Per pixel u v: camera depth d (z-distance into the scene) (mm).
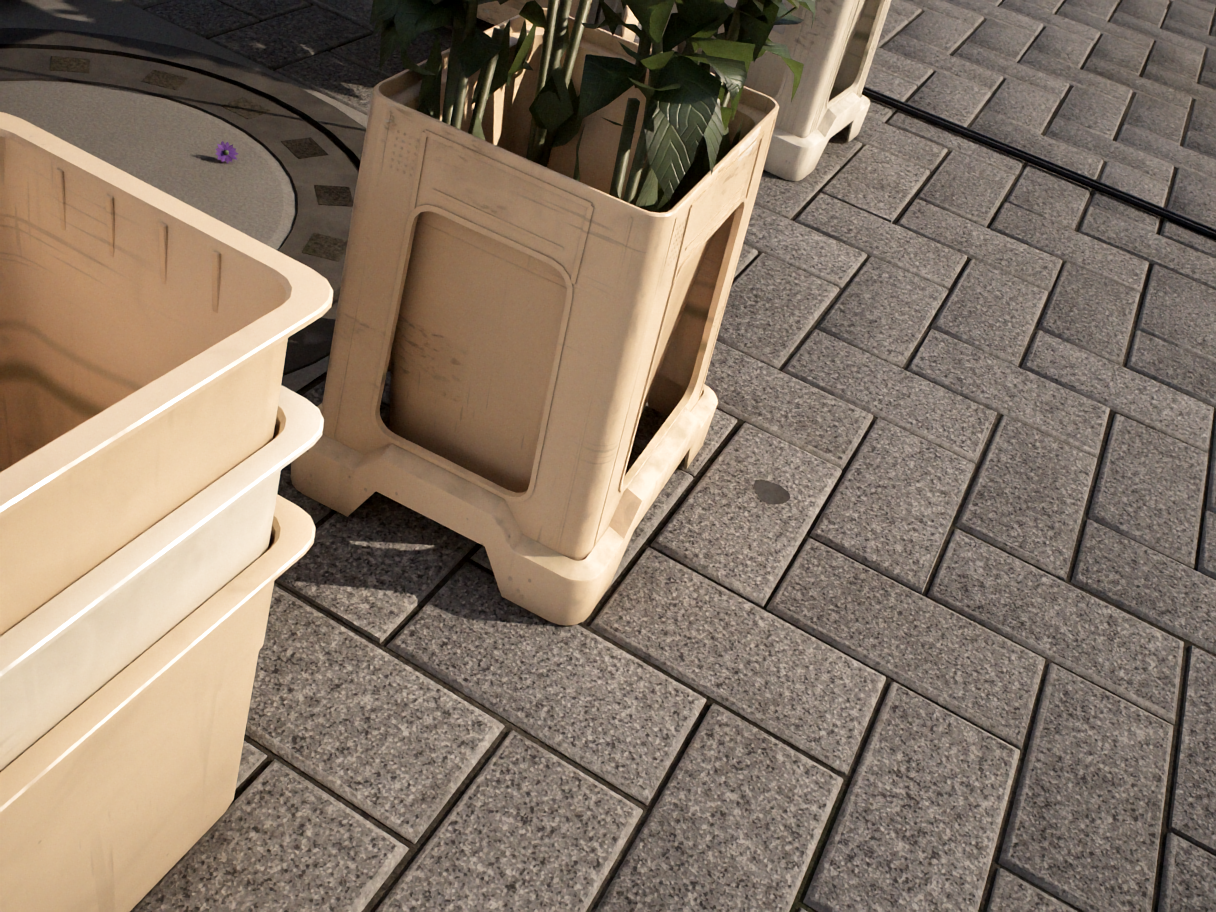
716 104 666
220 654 541
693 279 889
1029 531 1055
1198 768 876
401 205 727
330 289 464
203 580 495
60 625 397
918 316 1321
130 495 418
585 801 735
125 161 1198
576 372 734
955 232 1517
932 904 733
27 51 1333
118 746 495
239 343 425
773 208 1456
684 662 842
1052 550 1041
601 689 805
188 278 490
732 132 853
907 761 818
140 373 535
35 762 431
